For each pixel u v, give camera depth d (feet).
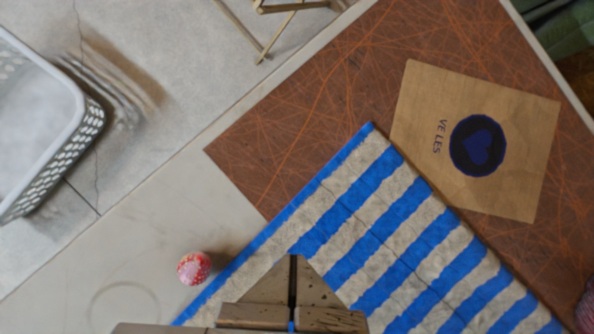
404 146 1.068
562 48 2.355
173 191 0.981
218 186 0.999
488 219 1.126
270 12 2.541
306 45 1.020
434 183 1.088
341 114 1.038
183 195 0.985
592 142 1.171
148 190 0.971
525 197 1.138
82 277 0.955
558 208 1.163
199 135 0.988
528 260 1.155
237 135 0.996
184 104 3.796
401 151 1.067
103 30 3.642
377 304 1.068
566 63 2.936
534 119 1.130
